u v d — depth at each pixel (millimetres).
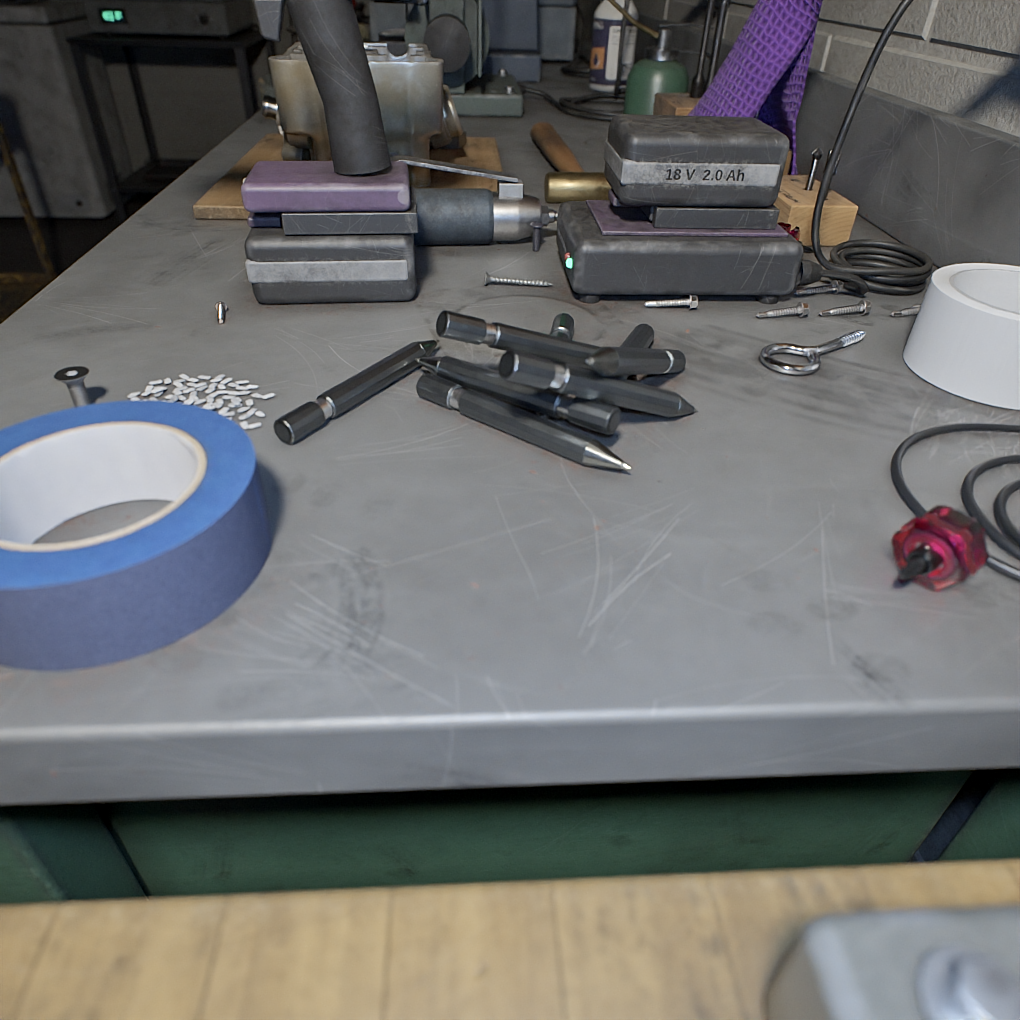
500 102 1075
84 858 389
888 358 460
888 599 285
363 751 241
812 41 650
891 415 402
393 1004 171
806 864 503
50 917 184
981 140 546
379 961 178
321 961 178
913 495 333
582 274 500
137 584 237
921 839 491
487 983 175
